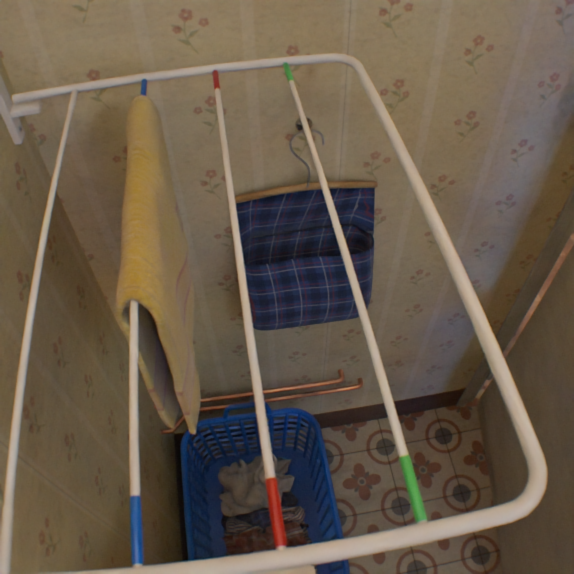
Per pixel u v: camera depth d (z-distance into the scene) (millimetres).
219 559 287
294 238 966
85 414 794
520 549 1298
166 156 616
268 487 315
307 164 801
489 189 948
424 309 1239
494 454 1551
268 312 978
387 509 1553
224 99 724
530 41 709
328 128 791
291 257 1012
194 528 1258
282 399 1437
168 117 733
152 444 1253
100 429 859
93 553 705
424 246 1052
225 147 519
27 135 693
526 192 968
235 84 708
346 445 1688
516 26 687
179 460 1606
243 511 1384
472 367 1544
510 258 1131
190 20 625
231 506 1399
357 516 1544
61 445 671
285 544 294
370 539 292
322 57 626
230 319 1149
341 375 1398
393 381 1525
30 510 539
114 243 913
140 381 1236
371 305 1190
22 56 619
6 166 613
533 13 673
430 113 794
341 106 763
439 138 836
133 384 361
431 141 839
